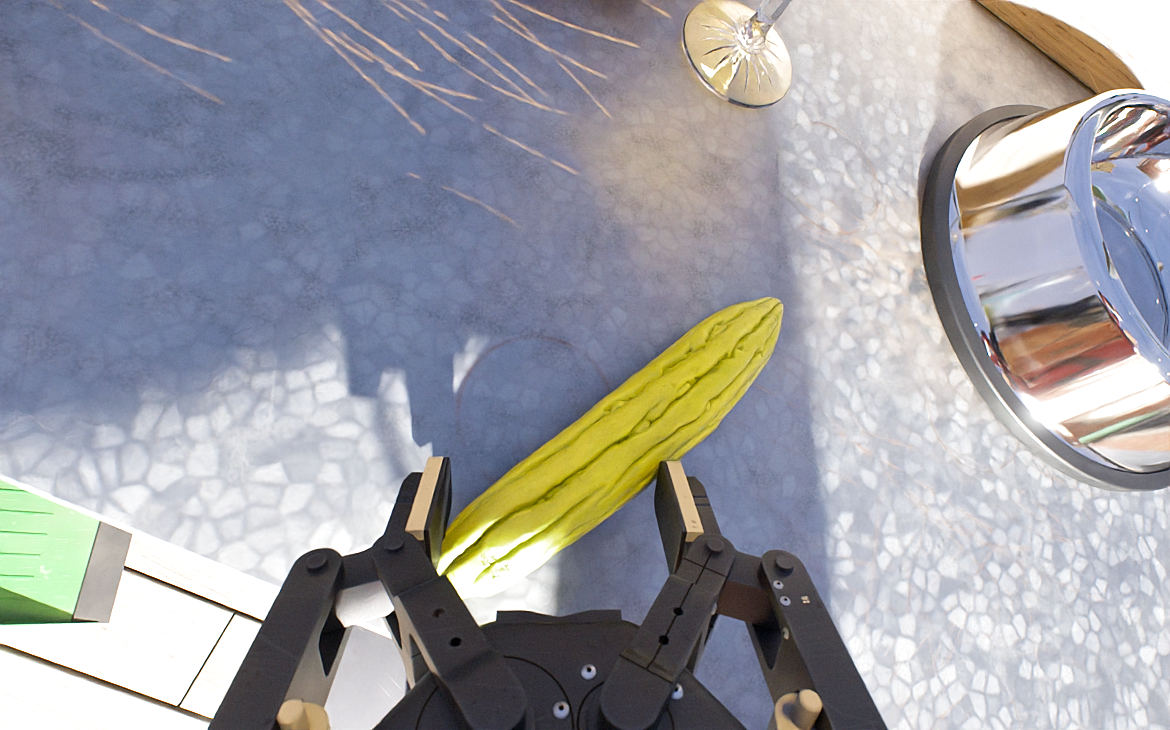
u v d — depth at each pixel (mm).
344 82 234
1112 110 300
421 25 251
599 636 134
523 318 234
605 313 247
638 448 196
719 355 217
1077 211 272
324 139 225
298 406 199
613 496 192
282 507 191
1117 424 288
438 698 118
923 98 353
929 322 308
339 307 212
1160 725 293
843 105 328
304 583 140
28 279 183
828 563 253
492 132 250
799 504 255
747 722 224
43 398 177
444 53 252
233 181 210
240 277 203
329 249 216
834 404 275
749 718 225
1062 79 409
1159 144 342
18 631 817
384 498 201
